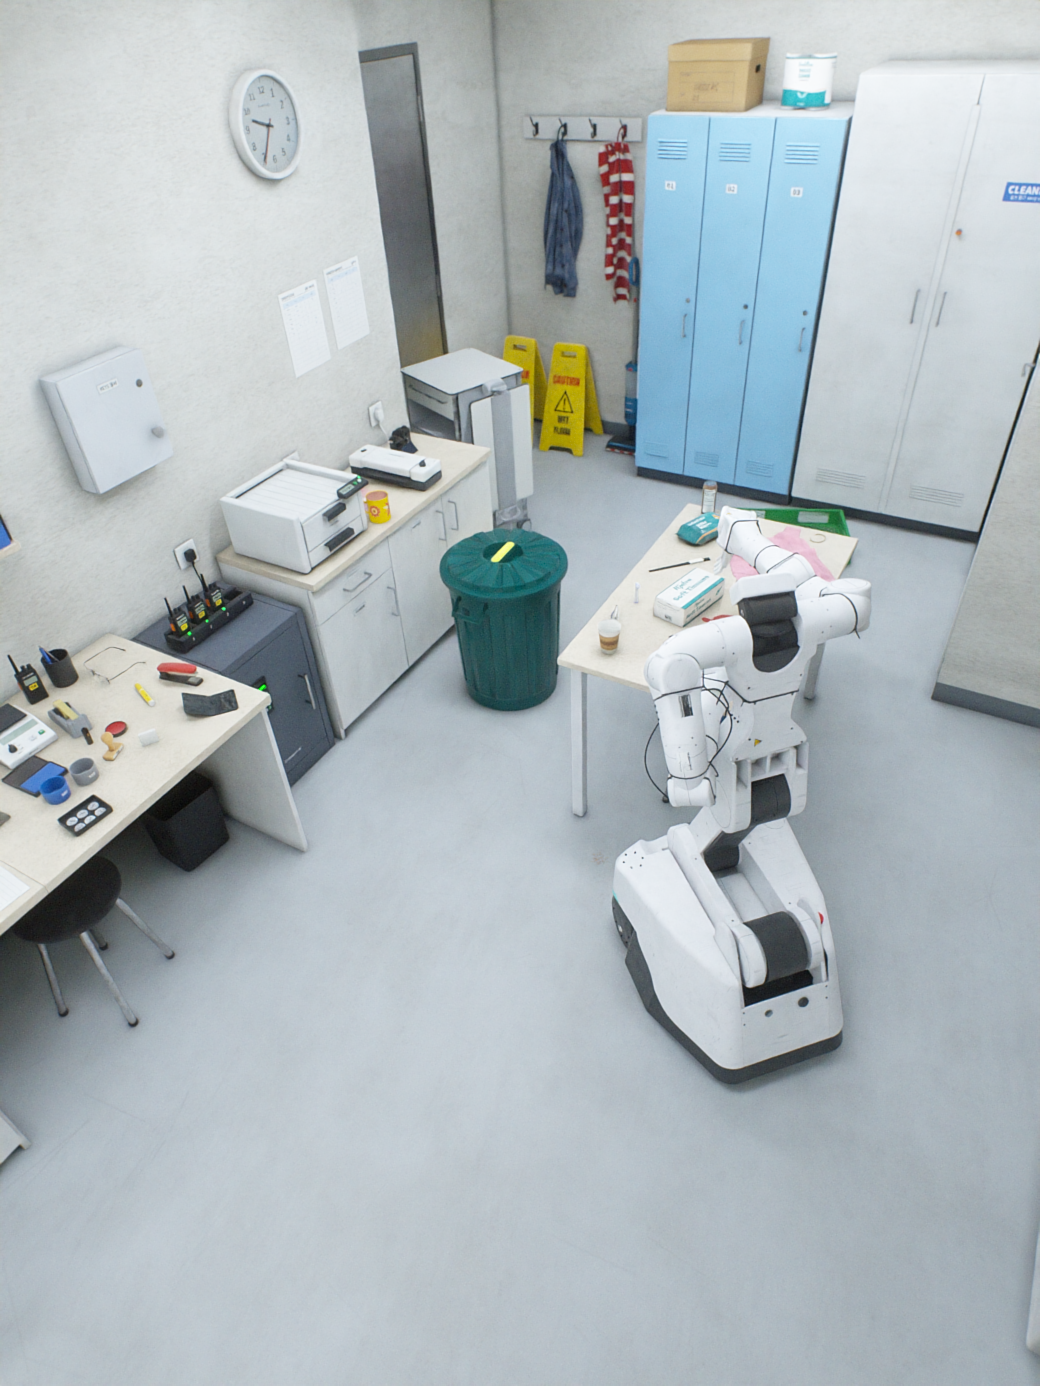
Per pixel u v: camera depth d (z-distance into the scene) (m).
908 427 4.239
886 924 2.759
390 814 3.224
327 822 3.210
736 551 2.421
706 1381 1.903
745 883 2.491
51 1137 2.380
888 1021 2.512
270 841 3.153
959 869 2.906
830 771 3.277
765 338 4.335
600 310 5.209
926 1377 1.889
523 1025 2.560
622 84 4.456
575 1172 2.244
